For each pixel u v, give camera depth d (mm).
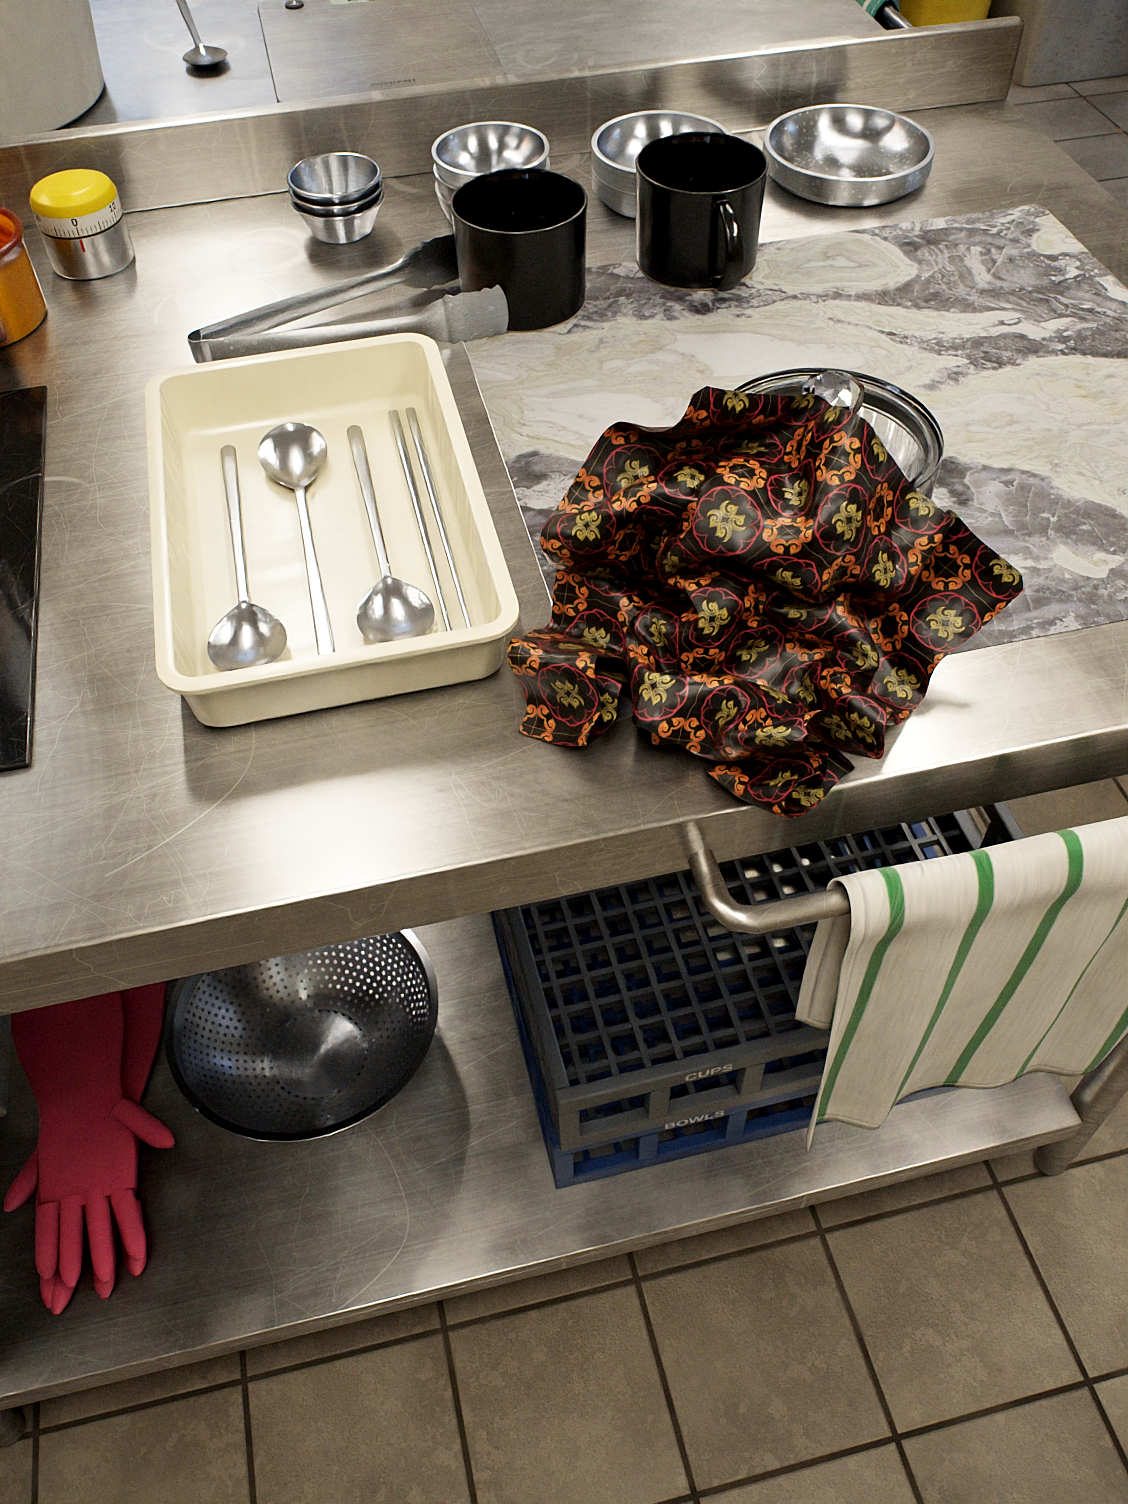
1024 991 717
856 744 595
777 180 998
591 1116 1111
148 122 962
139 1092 1248
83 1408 1216
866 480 588
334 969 1306
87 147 958
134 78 1170
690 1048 1162
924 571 654
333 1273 1140
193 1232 1166
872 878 610
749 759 602
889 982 672
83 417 826
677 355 858
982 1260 1291
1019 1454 1176
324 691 639
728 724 592
